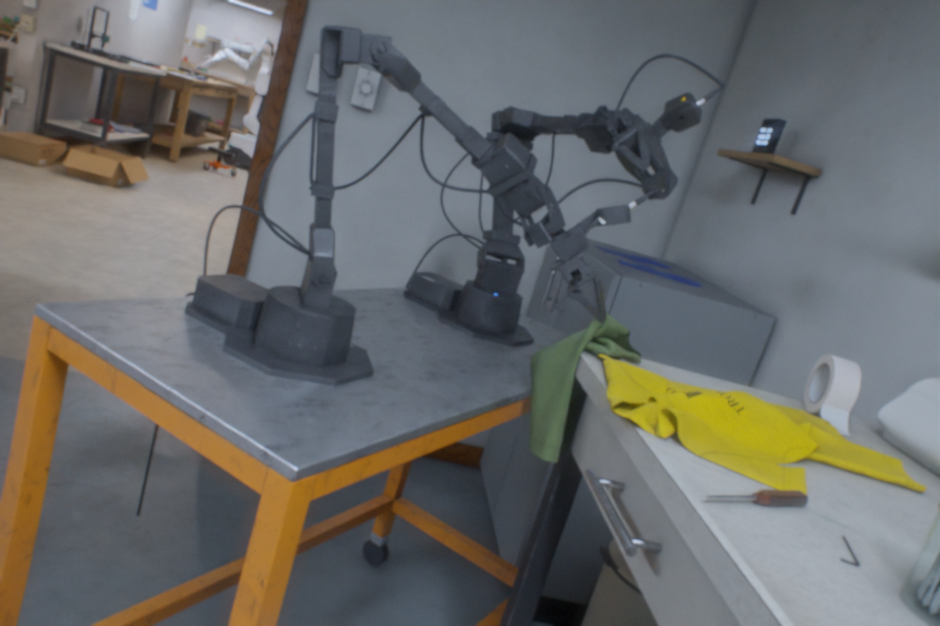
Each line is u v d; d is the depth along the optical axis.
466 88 2.362
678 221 2.517
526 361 1.350
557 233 1.059
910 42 1.580
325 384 0.962
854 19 1.807
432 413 0.974
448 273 2.512
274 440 0.776
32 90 5.926
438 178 2.425
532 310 2.389
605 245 2.336
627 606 1.586
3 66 5.570
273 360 0.967
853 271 1.563
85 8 6.458
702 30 2.396
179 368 0.881
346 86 2.321
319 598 1.770
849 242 1.601
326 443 0.803
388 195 2.422
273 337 0.982
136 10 7.570
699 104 1.127
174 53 9.101
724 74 2.440
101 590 1.590
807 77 1.949
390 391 1.006
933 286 1.337
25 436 0.971
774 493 0.714
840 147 1.724
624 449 0.836
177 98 9.387
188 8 9.176
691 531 0.653
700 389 1.072
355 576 1.891
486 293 1.432
